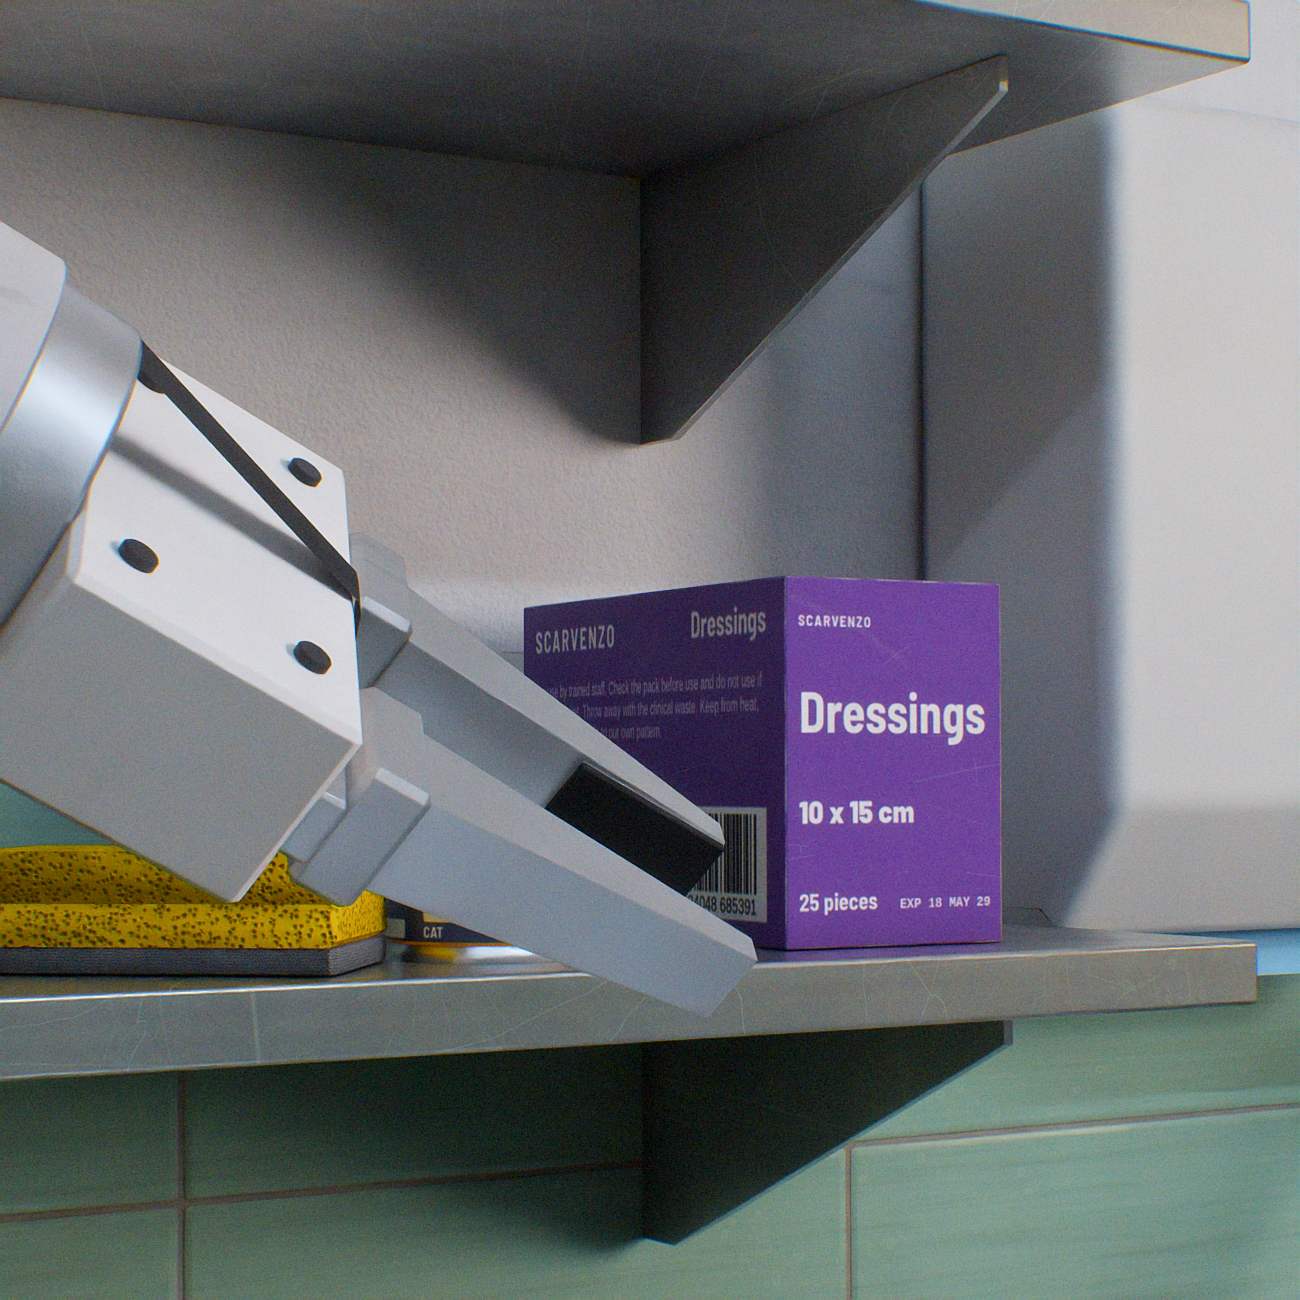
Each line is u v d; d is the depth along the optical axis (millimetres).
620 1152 1128
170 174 1035
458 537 1095
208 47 932
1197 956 936
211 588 421
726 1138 1080
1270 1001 1315
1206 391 1127
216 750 413
